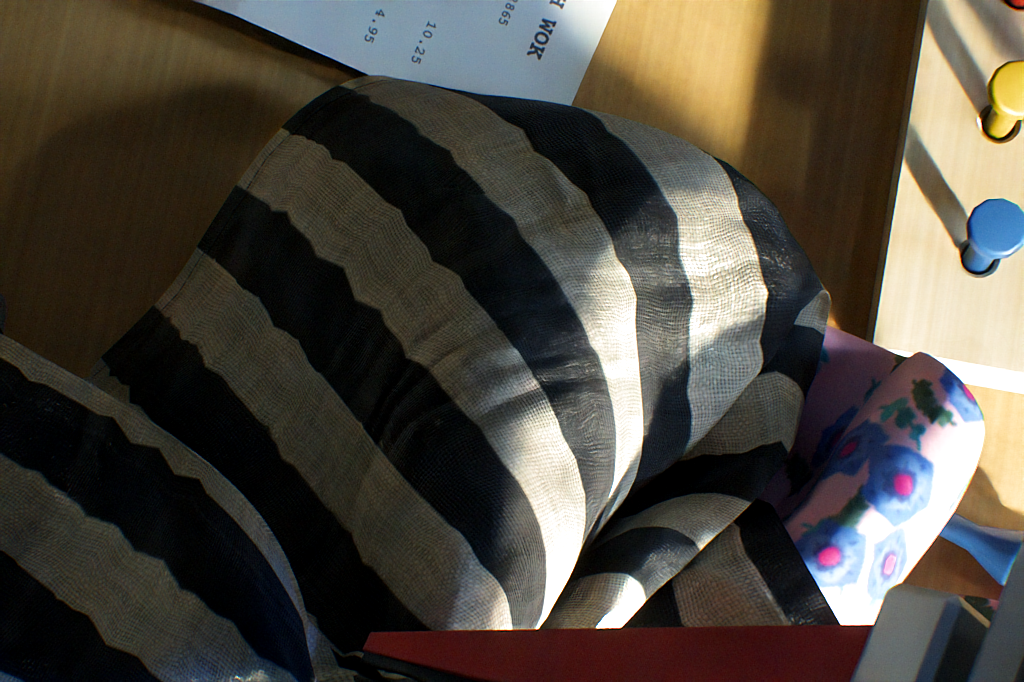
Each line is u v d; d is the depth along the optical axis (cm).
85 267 56.8
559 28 58.1
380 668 40.8
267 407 49.6
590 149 50.8
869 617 47.9
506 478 44.6
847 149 57.7
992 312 55.1
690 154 51.0
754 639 35.7
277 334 50.4
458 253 48.6
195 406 50.5
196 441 49.8
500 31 57.9
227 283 52.5
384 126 52.0
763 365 49.9
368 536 45.2
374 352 48.0
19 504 48.7
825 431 51.6
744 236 50.2
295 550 46.8
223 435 49.7
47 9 58.3
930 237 55.5
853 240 57.1
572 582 46.7
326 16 57.5
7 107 57.7
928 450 48.4
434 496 44.4
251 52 58.1
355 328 48.8
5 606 47.1
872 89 58.0
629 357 48.1
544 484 45.0
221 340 51.4
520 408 45.7
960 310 55.1
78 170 57.4
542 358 46.5
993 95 54.0
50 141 57.5
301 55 58.1
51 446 49.1
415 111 52.5
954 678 33.4
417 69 57.5
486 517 44.0
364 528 45.5
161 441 47.2
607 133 51.2
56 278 56.7
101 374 54.6
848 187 57.4
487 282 47.8
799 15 58.4
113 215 57.1
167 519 46.2
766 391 49.8
